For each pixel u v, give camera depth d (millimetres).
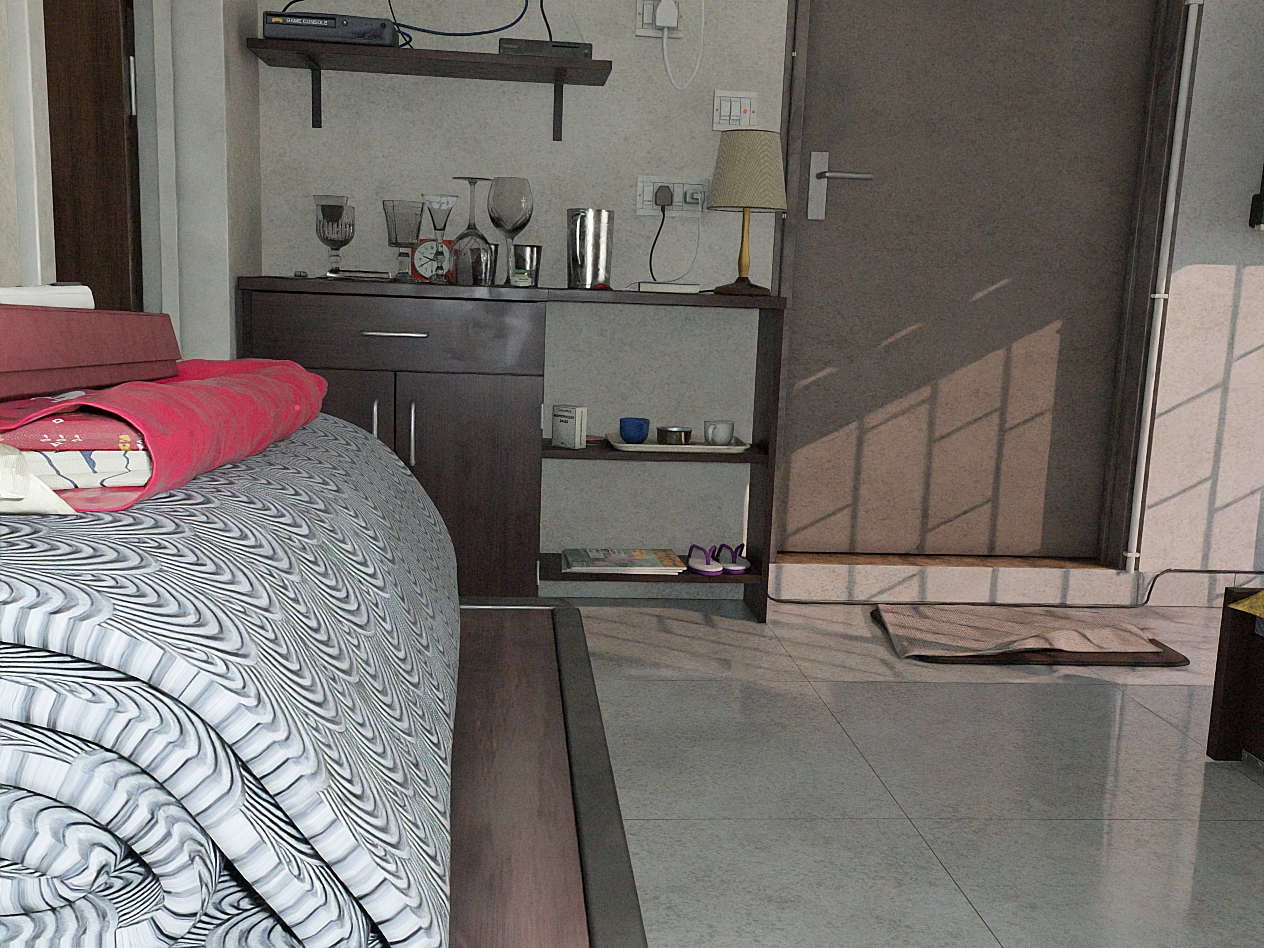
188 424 689
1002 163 2936
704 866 1595
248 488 758
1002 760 1998
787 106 2767
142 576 545
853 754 1996
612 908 680
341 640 658
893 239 2941
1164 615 2956
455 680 873
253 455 879
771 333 2682
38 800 506
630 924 664
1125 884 1599
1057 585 3013
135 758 490
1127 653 2589
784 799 1811
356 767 559
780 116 2771
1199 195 2891
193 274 2304
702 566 2724
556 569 2711
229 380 859
